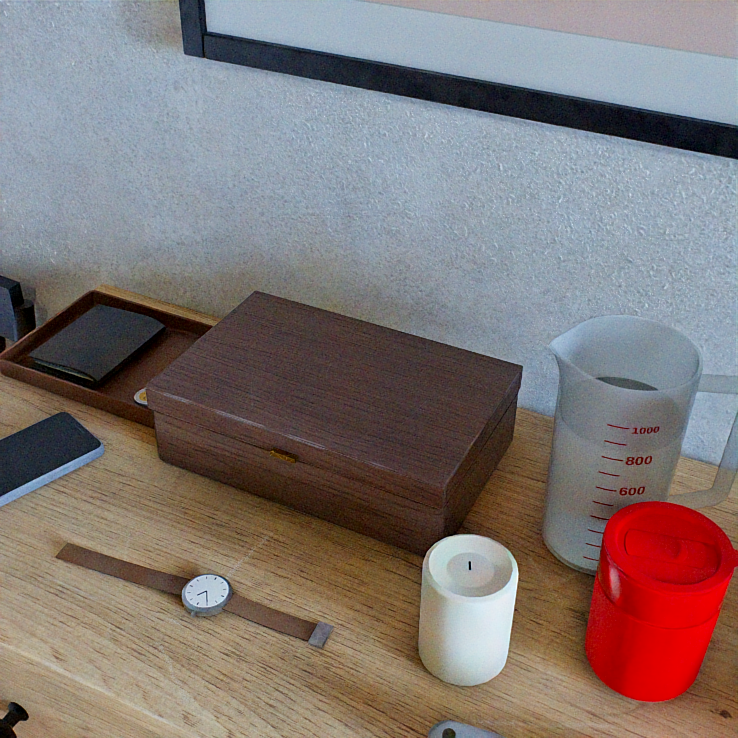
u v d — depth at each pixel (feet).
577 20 2.540
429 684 2.378
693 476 2.984
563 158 2.802
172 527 2.791
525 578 2.651
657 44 2.482
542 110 2.679
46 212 3.886
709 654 2.457
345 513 2.747
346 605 2.571
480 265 3.111
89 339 3.406
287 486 2.799
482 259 3.096
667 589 2.086
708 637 2.223
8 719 2.683
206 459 2.901
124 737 2.517
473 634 2.263
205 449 2.879
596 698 2.351
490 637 2.283
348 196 3.201
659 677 2.241
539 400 3.278
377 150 3.064
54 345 3.385
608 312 2.992
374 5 2.769
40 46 3.461
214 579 2.595
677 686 2.275
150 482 2.939
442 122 2.914
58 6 3.334
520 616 2.547
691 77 2.486
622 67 2.550
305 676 2.393
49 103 3.581
